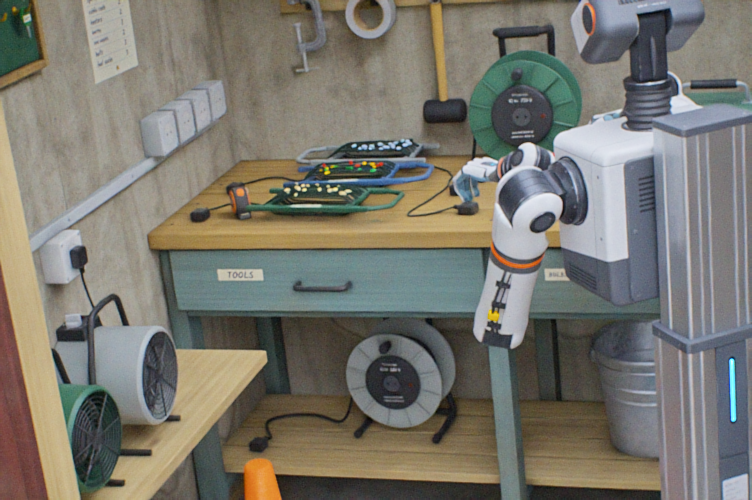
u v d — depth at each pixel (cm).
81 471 271.2
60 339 285.3
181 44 357.4
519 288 255.7
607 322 379.3
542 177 244.1
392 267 325.3
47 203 297.3
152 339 284.8
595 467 346.2
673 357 241.7
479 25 360.9
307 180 352.9
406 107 373.7
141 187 336.9
